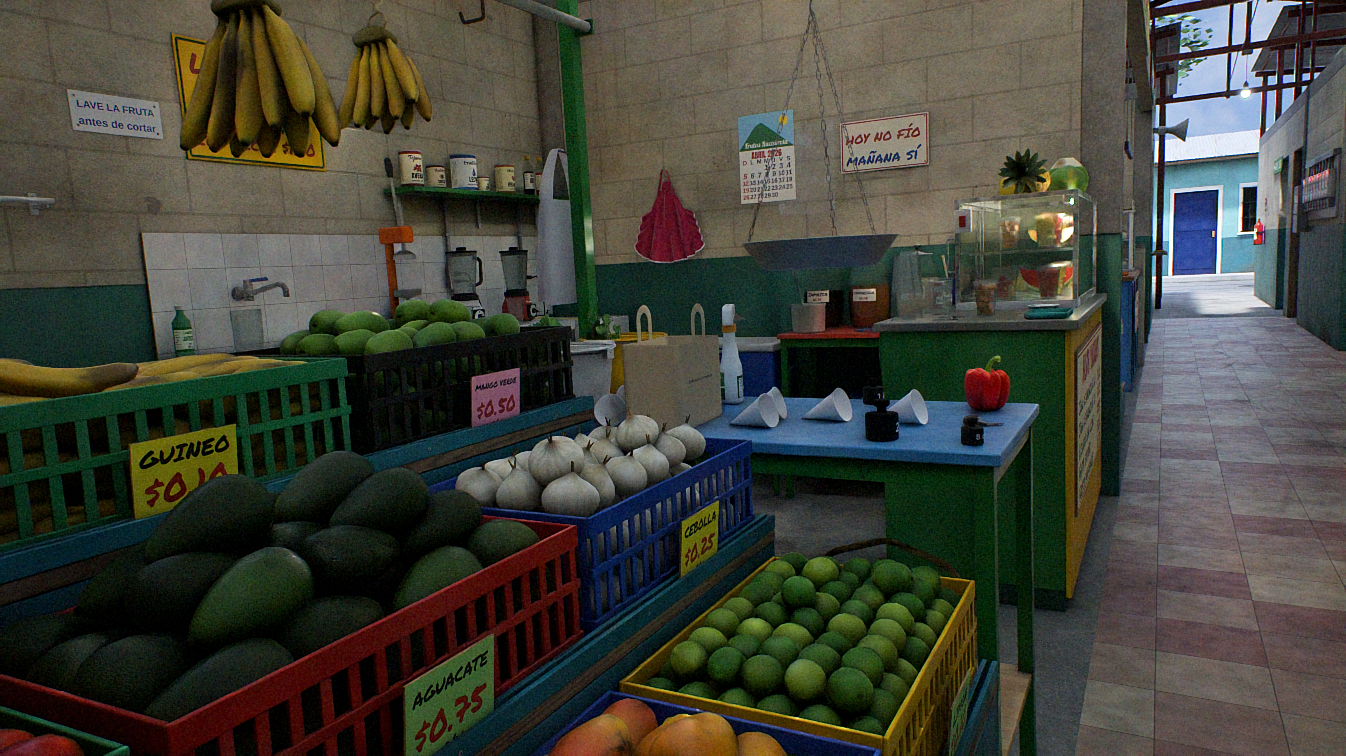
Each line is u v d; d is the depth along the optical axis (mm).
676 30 4712
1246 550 3247
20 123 2875
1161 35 11461
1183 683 2305
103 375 988
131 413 1000
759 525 1492
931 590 1290
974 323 2765
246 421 1087
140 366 1240
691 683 1092
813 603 1239
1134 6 5266
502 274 4898
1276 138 13530
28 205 2894
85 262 3040
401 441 1305
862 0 4241
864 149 4314
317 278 3833
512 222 4988
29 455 901
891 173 4280
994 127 4039
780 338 4147
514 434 1493
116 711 664
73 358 3010
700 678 1127
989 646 1467
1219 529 3489
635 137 4911
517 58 5015
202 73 1475
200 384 1035
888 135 4252
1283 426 5274
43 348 2933
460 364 1414
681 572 1263
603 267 5121
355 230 4024
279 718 730
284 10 3702
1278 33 13329
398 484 935
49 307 2947
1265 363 7834
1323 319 9147
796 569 1418
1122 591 2918
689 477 1322
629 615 1135
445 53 4516
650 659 1155
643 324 5045
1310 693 2236
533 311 4533
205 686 694
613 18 4879
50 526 917
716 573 1349
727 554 1380
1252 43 8379
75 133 3012
